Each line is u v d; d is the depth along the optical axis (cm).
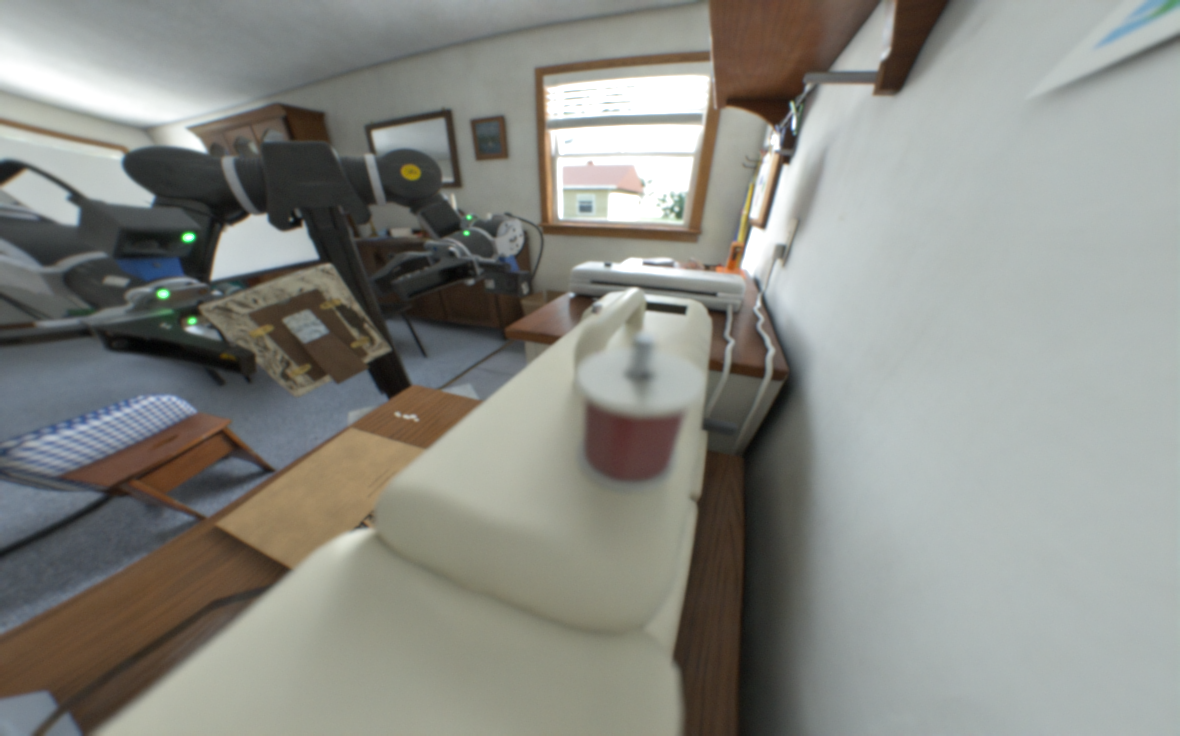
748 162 153.8
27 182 99.5
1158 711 7.3
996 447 11.8
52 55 174.8
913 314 20.0
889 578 15.1
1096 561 8.1
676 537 8.5
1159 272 8.4
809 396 35.3
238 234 154.7
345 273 52.4
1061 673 8.3
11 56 183.6
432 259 35.7
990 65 15.9
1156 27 10.2
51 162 101.8
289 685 5.2
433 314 235.6
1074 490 8.8
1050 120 12.2
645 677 5.8
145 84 191.4
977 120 15.8
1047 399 10.2
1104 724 7.8
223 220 38.6
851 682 14.5
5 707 18.0
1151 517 7.5
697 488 29.8
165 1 125.4
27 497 94.7
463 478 9.2
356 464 39.6
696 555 30.3
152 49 155.8
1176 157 8.9
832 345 32.5
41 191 101.3
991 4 17.3
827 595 19.7
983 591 10.4
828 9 33.4
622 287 61.9
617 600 6.7
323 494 34.8
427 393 56.4
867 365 24.8
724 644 22.6
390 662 5.7
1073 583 8.4
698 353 18.4
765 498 39.4
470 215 41.3
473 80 164.8
